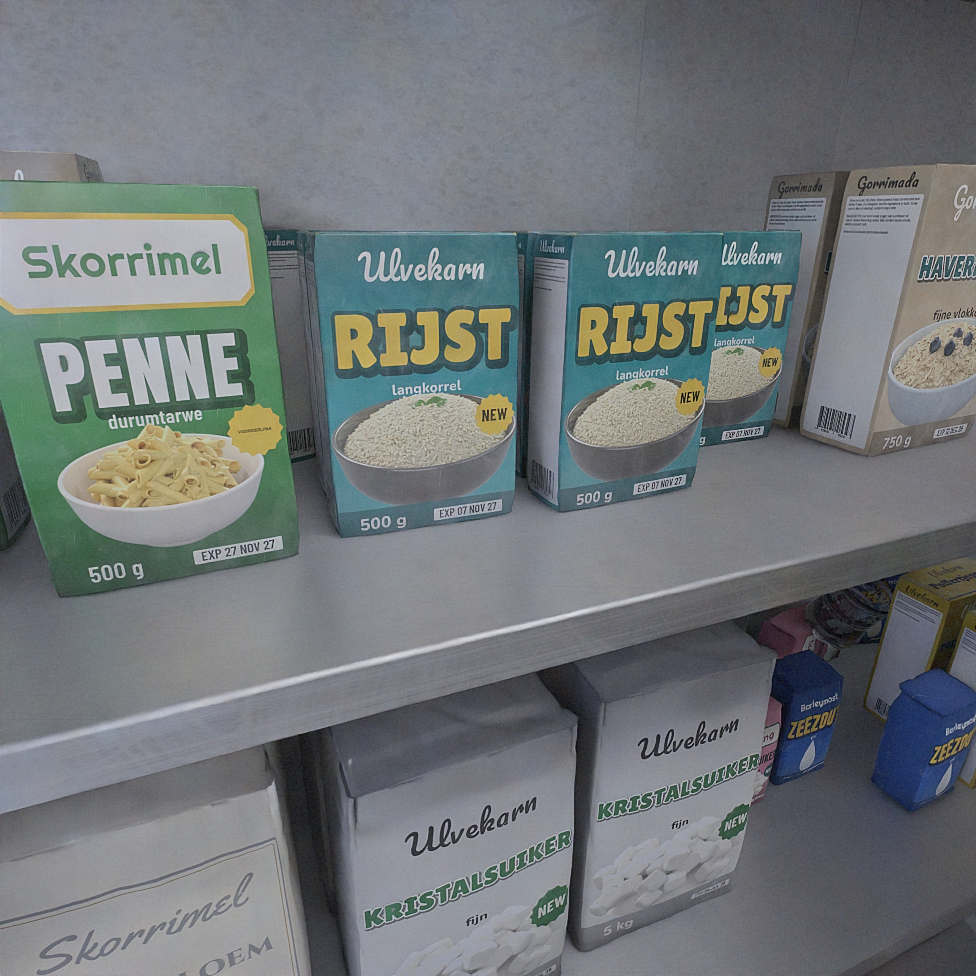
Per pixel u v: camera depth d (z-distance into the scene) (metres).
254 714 0.267
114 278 0.285
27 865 0.368
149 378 0.304
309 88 0.586
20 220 0.265
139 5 0.522
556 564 0.361
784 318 0.533
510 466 0.408
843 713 0.918
